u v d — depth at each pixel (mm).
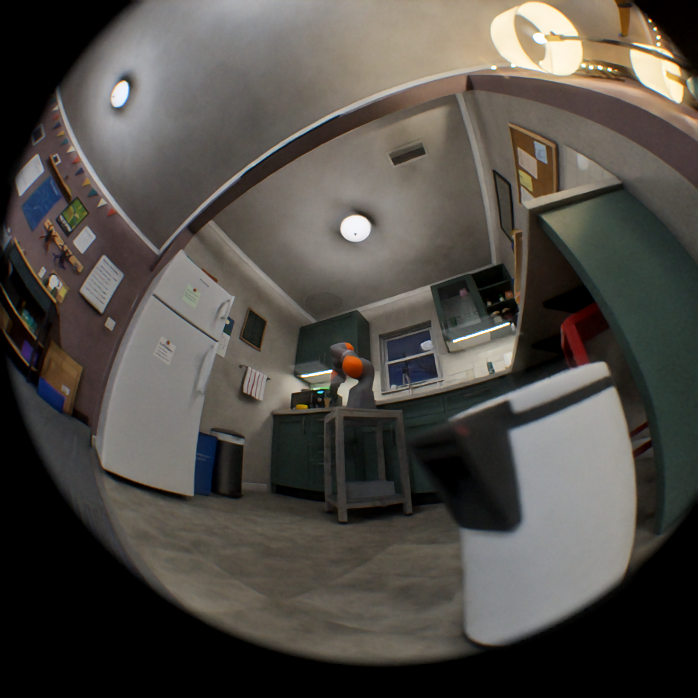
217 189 1840
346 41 1055
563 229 477
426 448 215
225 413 1601
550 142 740
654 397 181
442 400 1650
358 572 305
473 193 2130
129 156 1234
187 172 1627
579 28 562
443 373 2337
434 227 2428
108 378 706
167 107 1068
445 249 2662
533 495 133
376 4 803
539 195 1085
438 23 930
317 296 3125
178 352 969
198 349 1108
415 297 3117
